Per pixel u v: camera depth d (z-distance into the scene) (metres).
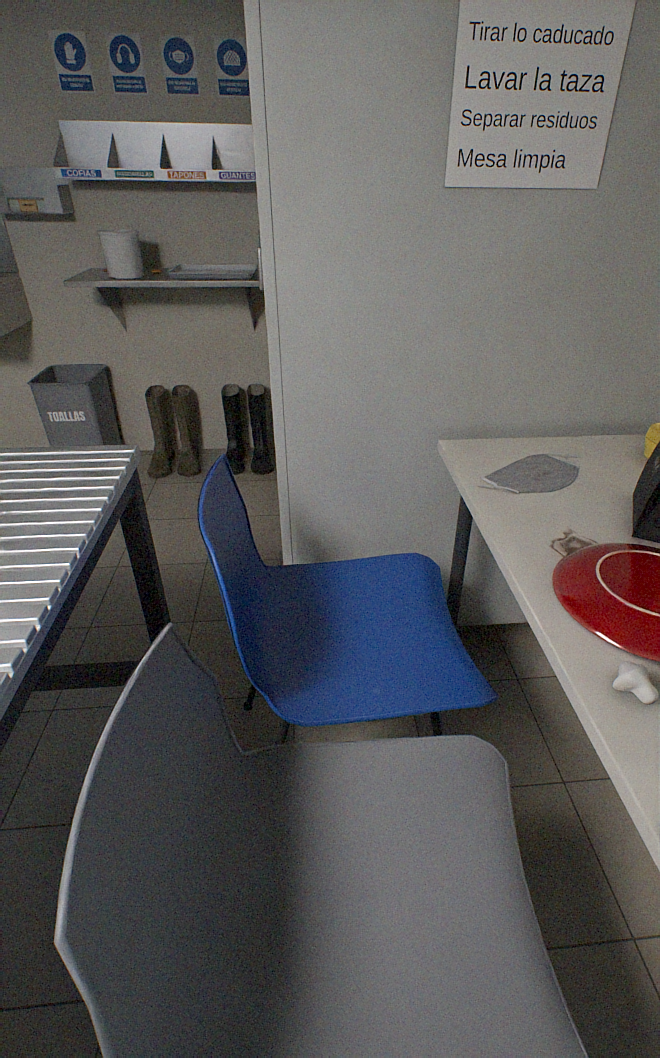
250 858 0.760
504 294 1.154
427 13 0.908
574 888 1.151
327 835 0.797
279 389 1.216
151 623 1.270
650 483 0.920
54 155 2.249
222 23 2.086
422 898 0.730
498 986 0.645
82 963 0.413
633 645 0.699
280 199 1.026
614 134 1.022
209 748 0.768
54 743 1.430
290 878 0.750
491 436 1.325
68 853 0.439
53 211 2.236
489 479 1.101
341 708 0.968
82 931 0.427
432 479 1.373
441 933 0.695
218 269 2.449
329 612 1.208
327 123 0.972
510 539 0.923
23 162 2.251
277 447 1.288
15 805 1.288
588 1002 0.991
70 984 1.005
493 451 1.221
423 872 0.756
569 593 0.779
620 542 0.919
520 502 1.029
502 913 0.714
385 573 1.300
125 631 1.783
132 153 2.267
